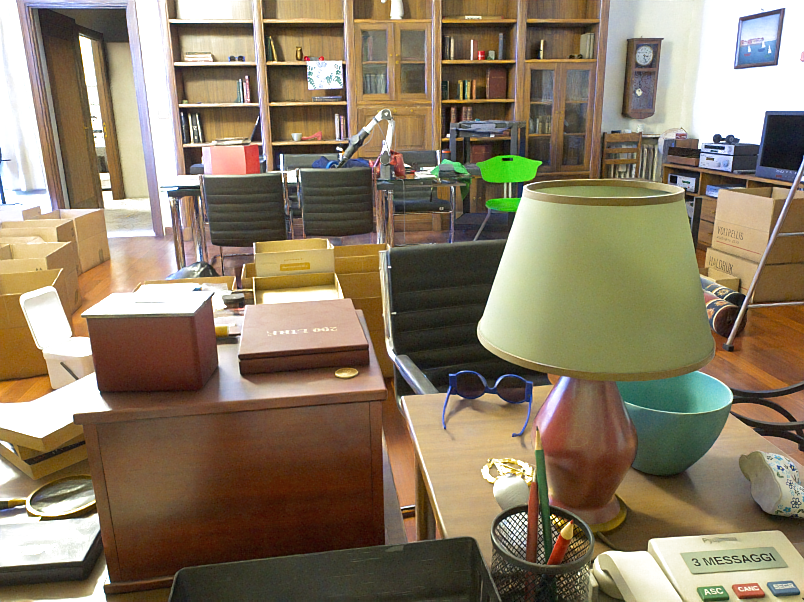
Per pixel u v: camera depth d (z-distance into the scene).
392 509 0.750
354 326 0.715
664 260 0.654
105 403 0.588
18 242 4.457
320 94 6.283
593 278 0.651
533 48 6.426
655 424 0.849
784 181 4.392
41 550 0.655
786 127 4.382
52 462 0.839
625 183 0.792
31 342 2.991
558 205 0.671
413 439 1.038
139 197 9.321
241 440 0.604
